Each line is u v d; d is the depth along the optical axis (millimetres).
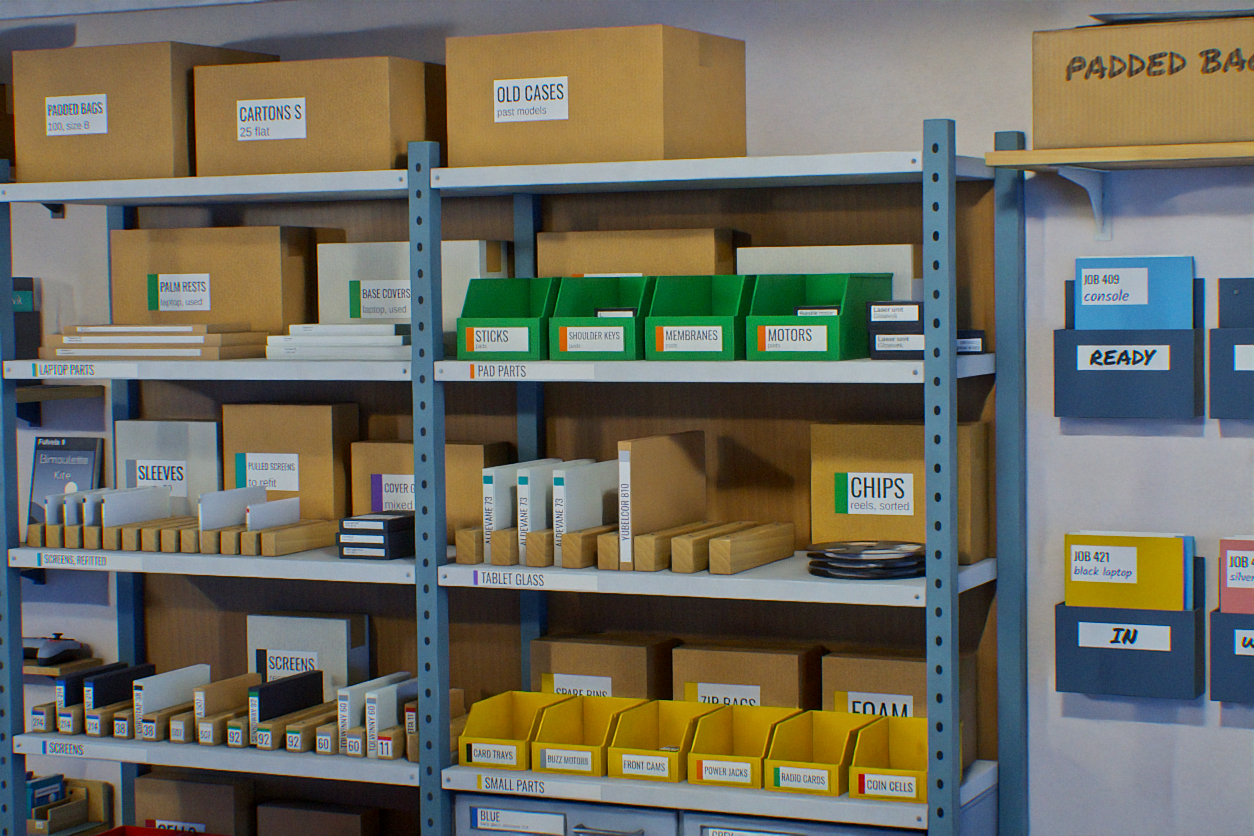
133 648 4252
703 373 3416
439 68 3792
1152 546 3493
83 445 4314
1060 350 3520
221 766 3793
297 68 3710
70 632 4372
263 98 3737
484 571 3579
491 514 3632
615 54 3473
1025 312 3608
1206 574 3517
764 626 3781
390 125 3654
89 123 3863
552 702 3775
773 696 3653
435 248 3599
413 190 3591
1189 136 3224
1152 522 3545
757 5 3757
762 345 3404
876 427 3574
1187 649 3467
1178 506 3528
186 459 4106
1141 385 3474
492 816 3617
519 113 3546
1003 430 3578
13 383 3953
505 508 3660
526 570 3551
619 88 3473
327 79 3690
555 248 3814
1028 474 3619
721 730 3609
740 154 3685
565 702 3693
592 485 3661
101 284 4302
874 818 3346
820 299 3618
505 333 3573
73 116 3877
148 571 3830
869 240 3674
